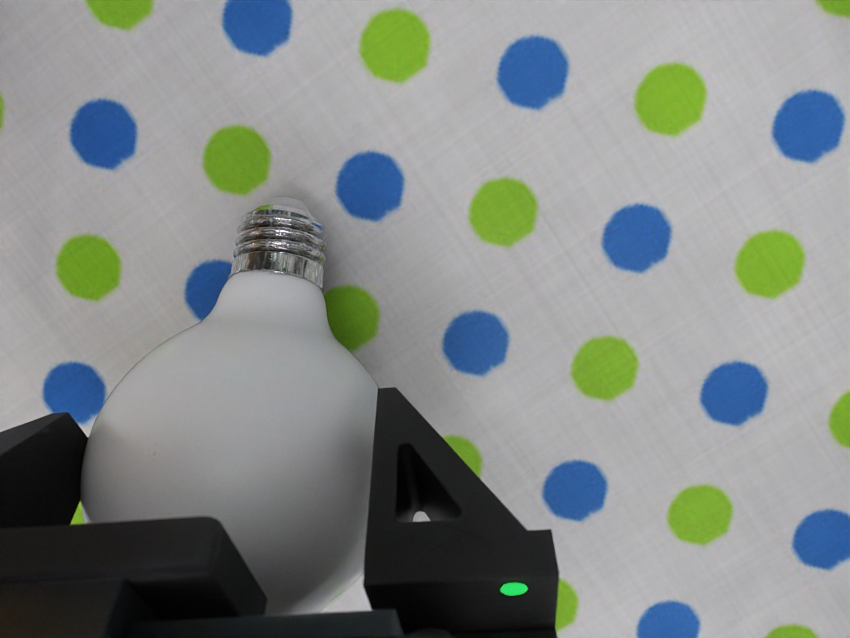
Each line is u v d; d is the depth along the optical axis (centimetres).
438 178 19.1
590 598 21.0
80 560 8.3
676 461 20.2
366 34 18.6
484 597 10.4
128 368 20.3
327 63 18.7
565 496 20.5
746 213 19.0
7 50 18.9
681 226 19.1
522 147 18.9
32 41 18.9
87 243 19.7
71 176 19.4
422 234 19.4
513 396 20.0
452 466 11.8
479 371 20.0
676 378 19.8
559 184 19.0
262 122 19.0
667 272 19.3
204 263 19.7
